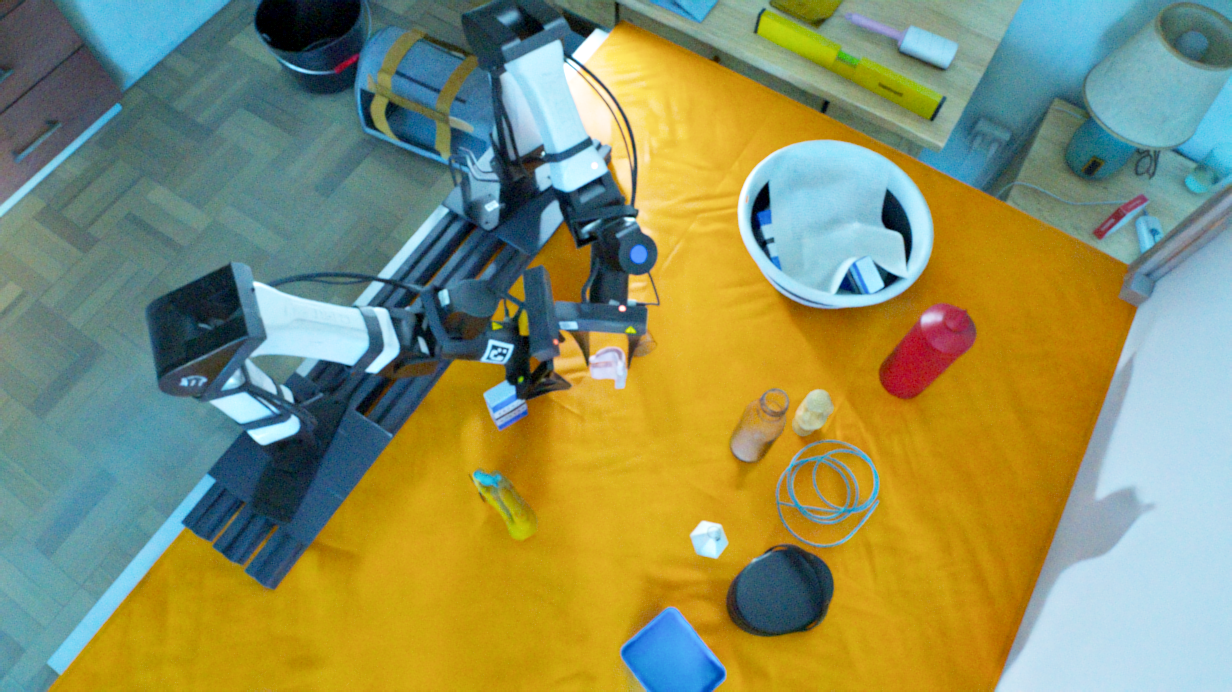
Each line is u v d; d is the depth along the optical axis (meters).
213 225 2.242
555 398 1.218
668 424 1.203
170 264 2.185
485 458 1.175
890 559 1.122
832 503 1.156
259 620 1.070
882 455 1.189
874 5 1.581
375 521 1.131
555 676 1.048
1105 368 1.258
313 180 2.315
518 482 1.160
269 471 1.102
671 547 1.124
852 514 1.149
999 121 1.951
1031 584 1.110
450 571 1.104
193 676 1.037
